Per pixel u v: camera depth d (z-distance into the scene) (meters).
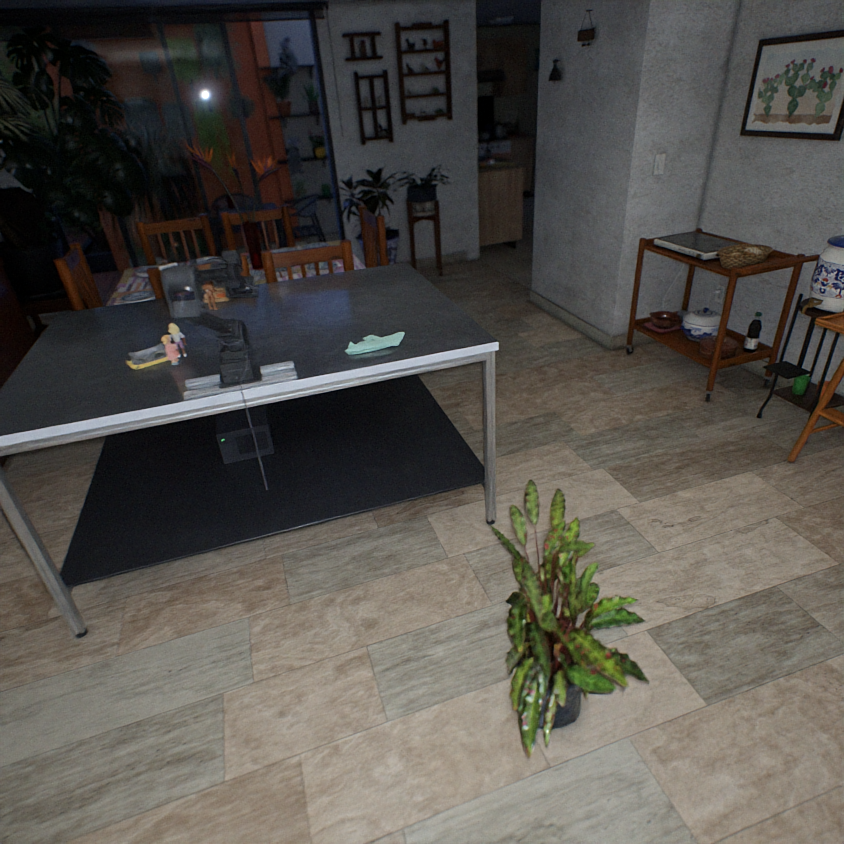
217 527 2.350
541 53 4.163
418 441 2.809
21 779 1.765
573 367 3.913
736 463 2.866
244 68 6.316
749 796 1.587
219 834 1.592
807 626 2.034
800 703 1.800
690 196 3.736
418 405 3.124
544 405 3.492
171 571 2.477
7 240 4.358
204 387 1.968
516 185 6.333
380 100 5.331
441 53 5.369
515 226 6.553
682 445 3.030
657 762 1.673
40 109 4.449
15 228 4.313
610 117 3.592
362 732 1.804
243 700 1.928
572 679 1.509
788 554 2.327
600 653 1.434
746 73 3.302
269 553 2.530
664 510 2.599
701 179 3.704
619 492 2.729
